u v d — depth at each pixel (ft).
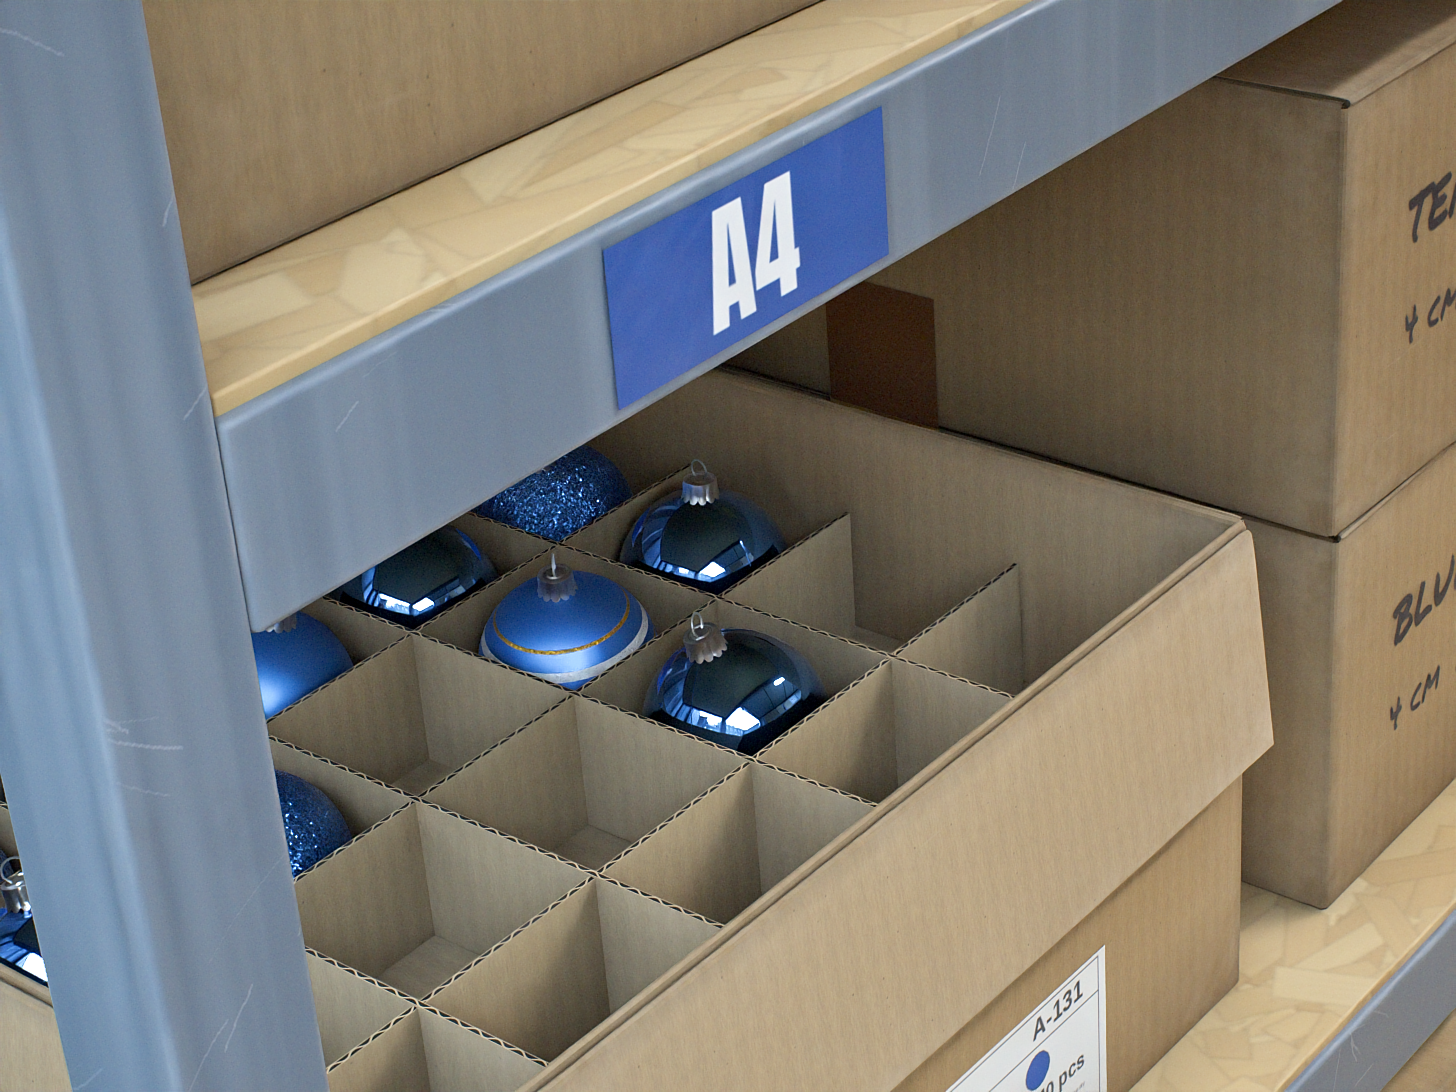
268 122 1.766
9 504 1.570
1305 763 3.244
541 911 2.625
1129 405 3.169
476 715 3.068
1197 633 2.875
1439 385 3.173
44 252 1.490
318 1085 1.826
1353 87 2.864
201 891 1.700
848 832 2.504
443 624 3.118
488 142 1.919
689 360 1.933
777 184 1.960
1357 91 2.856
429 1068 2.541
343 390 1.686
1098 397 3.193
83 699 1.606
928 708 2.965
